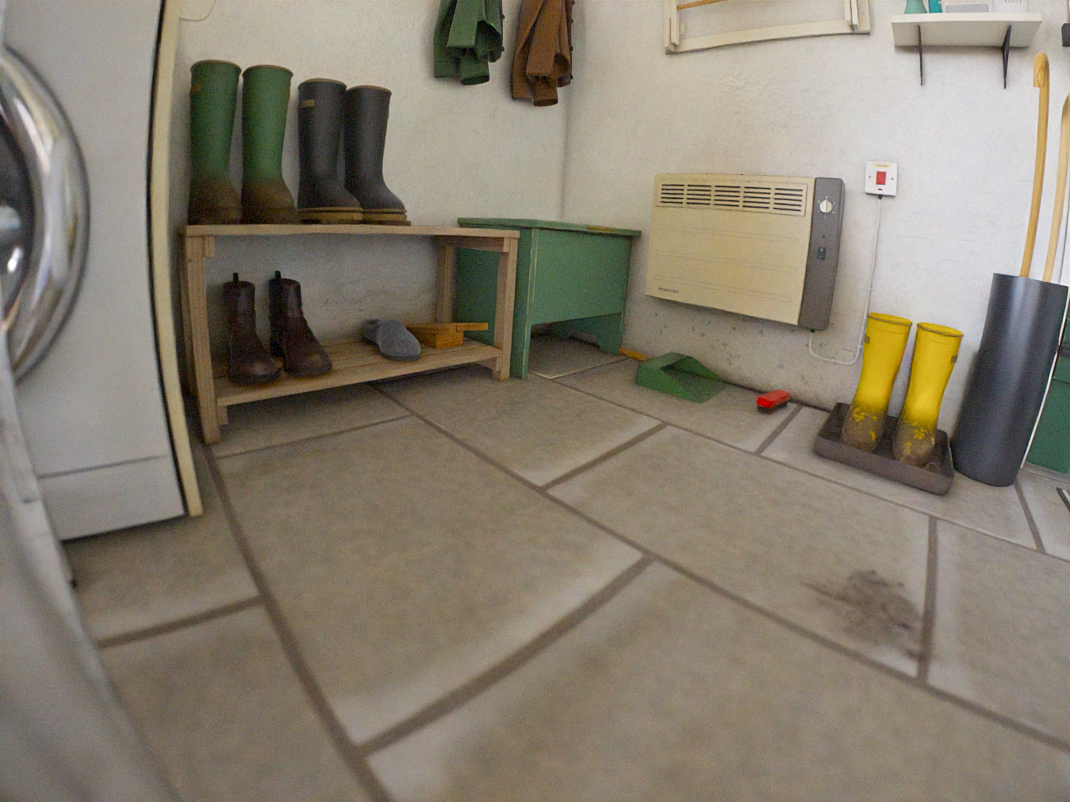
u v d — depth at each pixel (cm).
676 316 147.3
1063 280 59.2
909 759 21.9
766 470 80.1
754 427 100.9
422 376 129.6
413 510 66.8
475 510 68.0
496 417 104.1
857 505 65.1
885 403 86.4
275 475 72.3
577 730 32.3
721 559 55.7
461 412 105.9
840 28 90.8
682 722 32.1
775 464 82.4
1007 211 68.4
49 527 31.7
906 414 81.3
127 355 47.6
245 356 89.2
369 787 26.1
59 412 42.6
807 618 42.7
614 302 153.9
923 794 18.4
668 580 52.3
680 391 120.9
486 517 66.3
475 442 91.1
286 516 61.7
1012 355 60.6
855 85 93.0
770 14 106.2
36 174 34.0
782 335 119.9
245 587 46.5
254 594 45.9
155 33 41.4
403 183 133.5
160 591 42.6
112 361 46.4
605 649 41.9
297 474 73.5
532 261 123.8
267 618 42.7
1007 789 15.4
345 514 64.1
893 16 71.5
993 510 55.6
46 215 35.5
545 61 137.5
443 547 58.7
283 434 87.6
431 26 126.6
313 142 101.1
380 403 108.0
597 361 153.8
